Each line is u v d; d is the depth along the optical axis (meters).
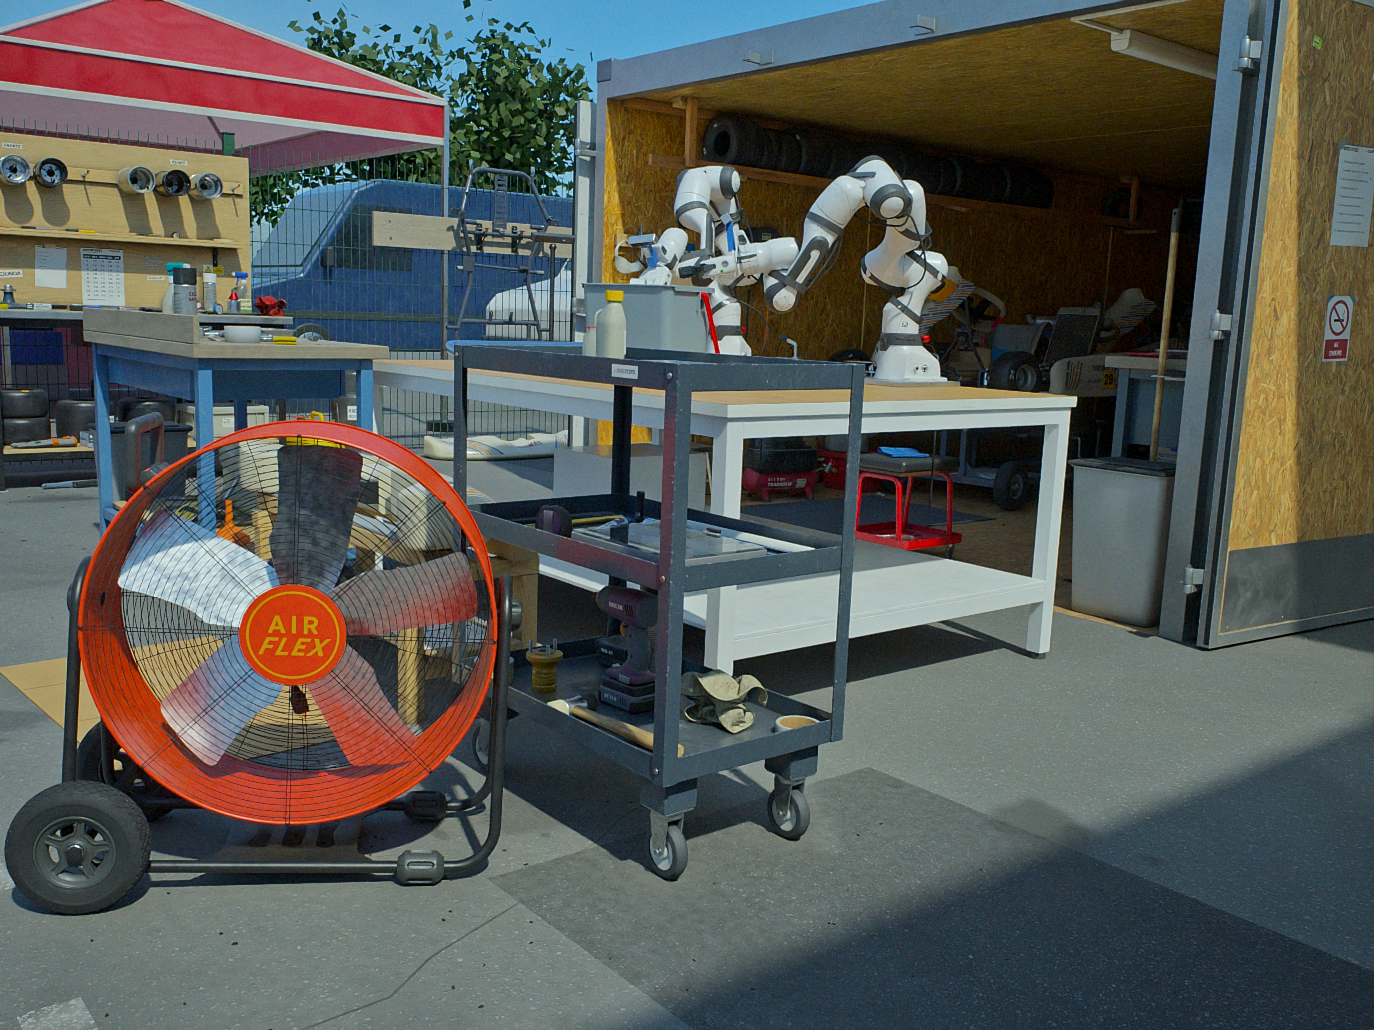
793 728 2.192
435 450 7.685
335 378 4.032
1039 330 6.755
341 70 9.271
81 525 5.138
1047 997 1.793
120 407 6.493
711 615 2.814
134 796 2.227
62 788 1.896
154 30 9.044
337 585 1.981
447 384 3.707
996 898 2.096
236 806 2.056
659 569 1.973
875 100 5.880
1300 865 2.271
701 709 2.311
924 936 1.958
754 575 2.071
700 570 1.994
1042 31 4.379
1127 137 6.735
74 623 1.959
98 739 2.220
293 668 1.992
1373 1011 1.787
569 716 2.217
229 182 6.863
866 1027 1.700
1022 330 6.932
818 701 3.138
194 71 8.014
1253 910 2.087
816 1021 1.710
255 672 1.983
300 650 1.989
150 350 3.831
